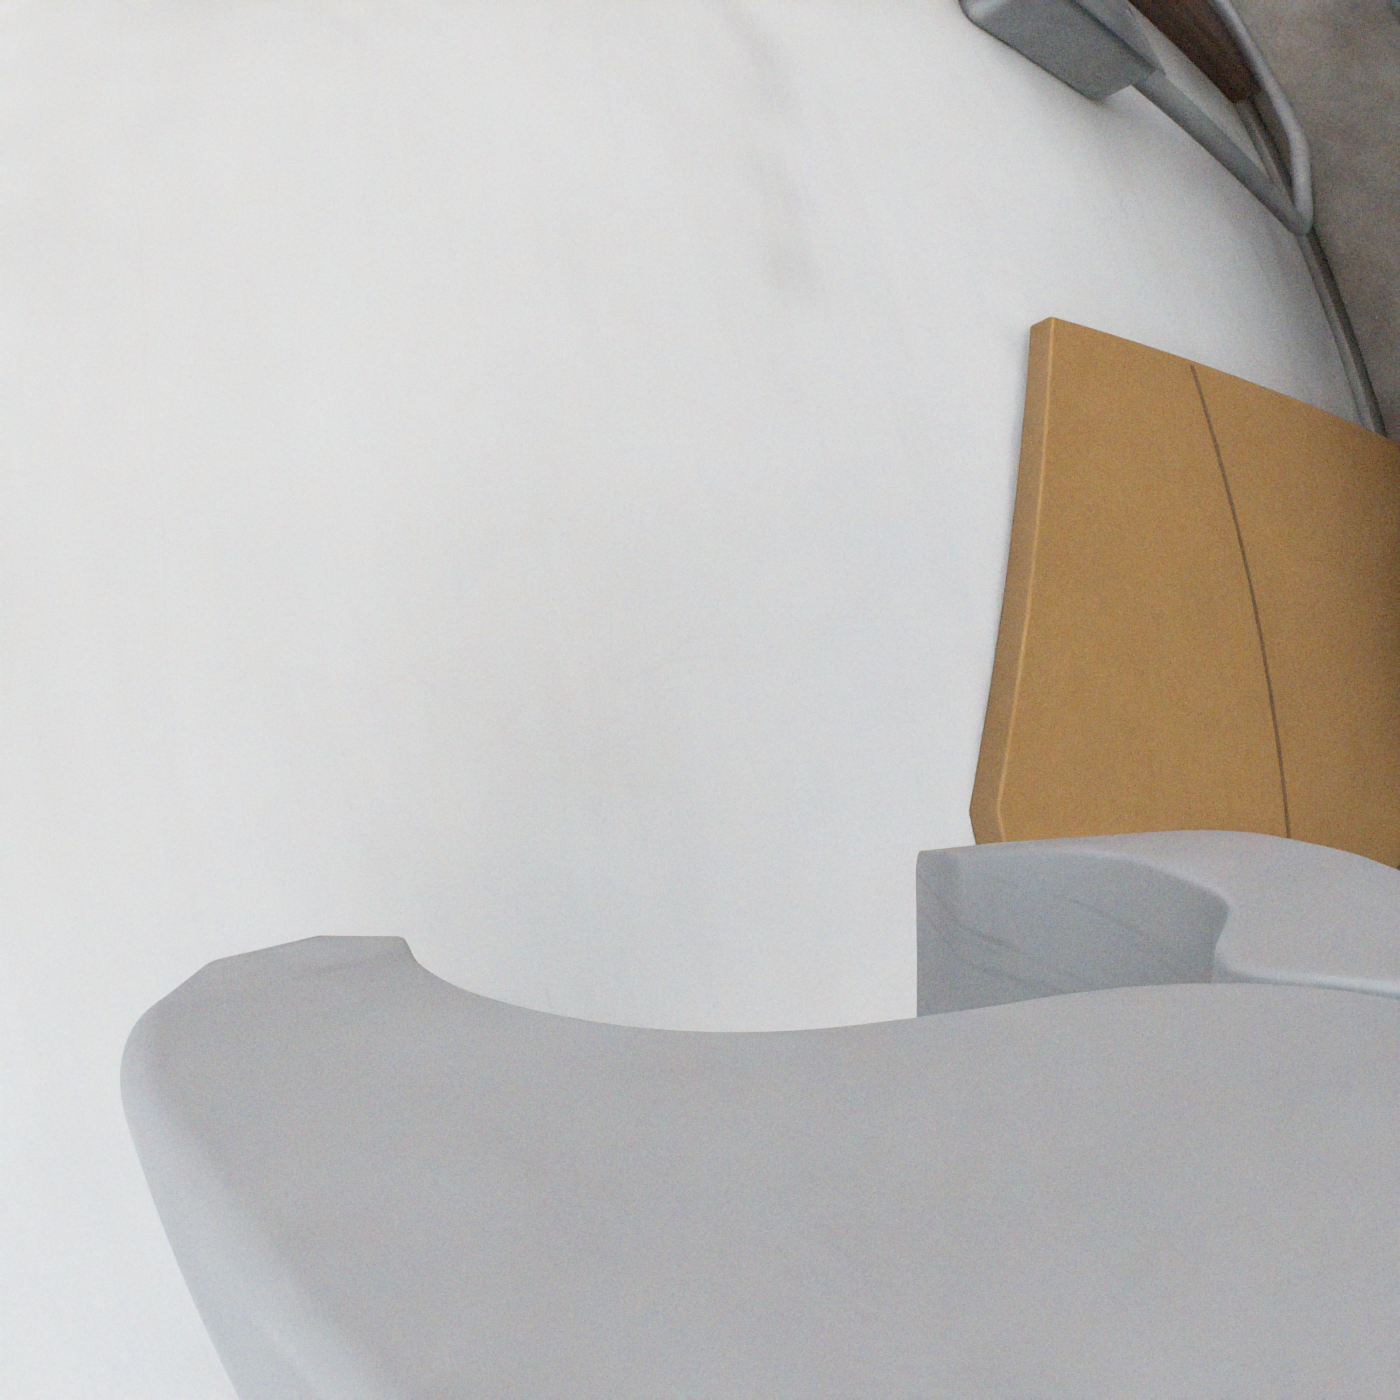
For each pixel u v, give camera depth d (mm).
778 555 203
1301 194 611
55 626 118
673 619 184
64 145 120
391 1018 54
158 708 127
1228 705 295
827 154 240
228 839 130
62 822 115
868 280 239
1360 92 626
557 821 164
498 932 154
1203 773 279
